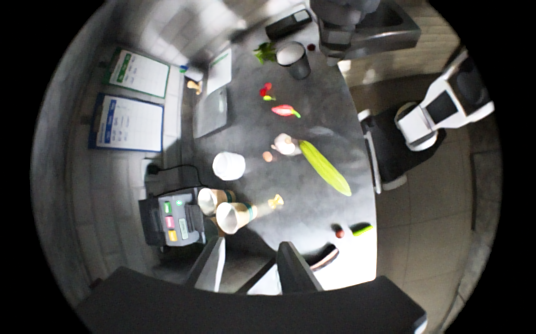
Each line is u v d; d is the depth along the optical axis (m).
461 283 0.373
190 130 0.653
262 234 0.471
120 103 0.355
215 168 0.484
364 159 0.317
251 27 0.478
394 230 0.898
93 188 0.282
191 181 0.626
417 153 0.695
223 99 0.524
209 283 0.051
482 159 0.340
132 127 0.404
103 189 0.313
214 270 0.062
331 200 0.361
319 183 0.377
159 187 0.503
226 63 0.548
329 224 0.363
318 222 0.379
